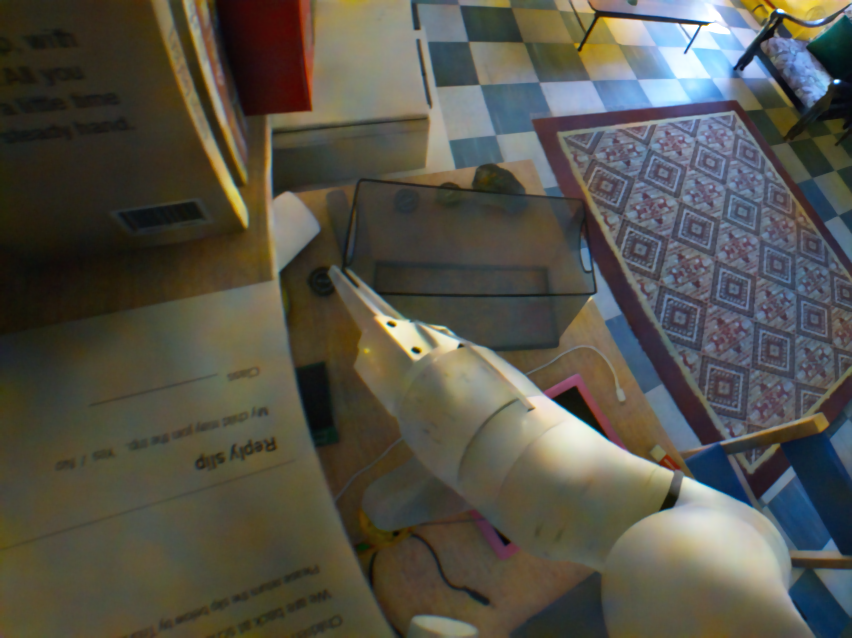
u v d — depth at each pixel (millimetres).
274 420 141
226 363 137
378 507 134
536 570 425
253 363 149
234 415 126
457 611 330
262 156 213
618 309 1538
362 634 101
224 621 64
